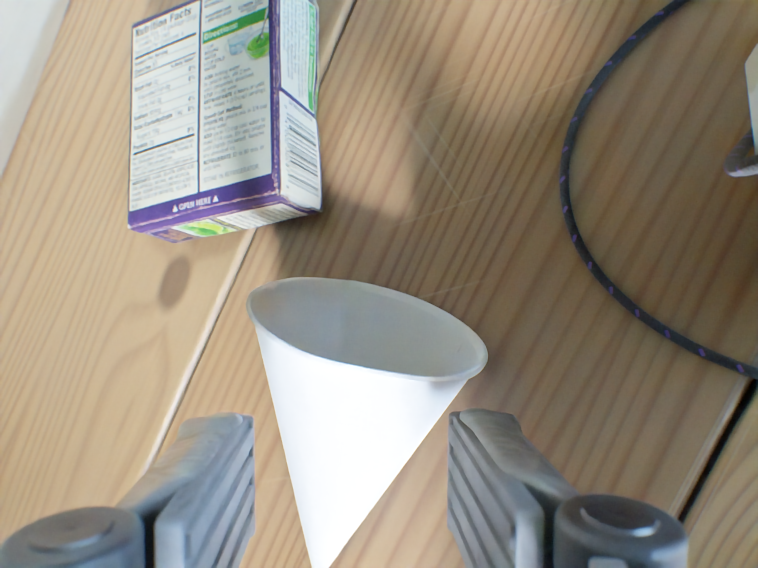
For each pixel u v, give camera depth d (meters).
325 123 0.221
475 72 0.196
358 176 0.211
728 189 0.158
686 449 0.156
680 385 0.158
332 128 0.219
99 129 0.279
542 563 0.075
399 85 0.208
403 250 0.200
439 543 0.182
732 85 0.161
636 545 0.065
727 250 0.157
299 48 0.212
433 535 0.183
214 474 0.087
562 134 0.180
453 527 0.111
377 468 0.162
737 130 0.159
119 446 0.248
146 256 0.255
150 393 0.244
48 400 0.272
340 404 0.148
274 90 0.195
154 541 0.077
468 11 0.199
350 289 0.199
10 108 0.321
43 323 0.280
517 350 0.178
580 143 0.177
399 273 0.199
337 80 0.220
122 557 0.065
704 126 0.163
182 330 0.240
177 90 0.216
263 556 0.210
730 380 0.153
